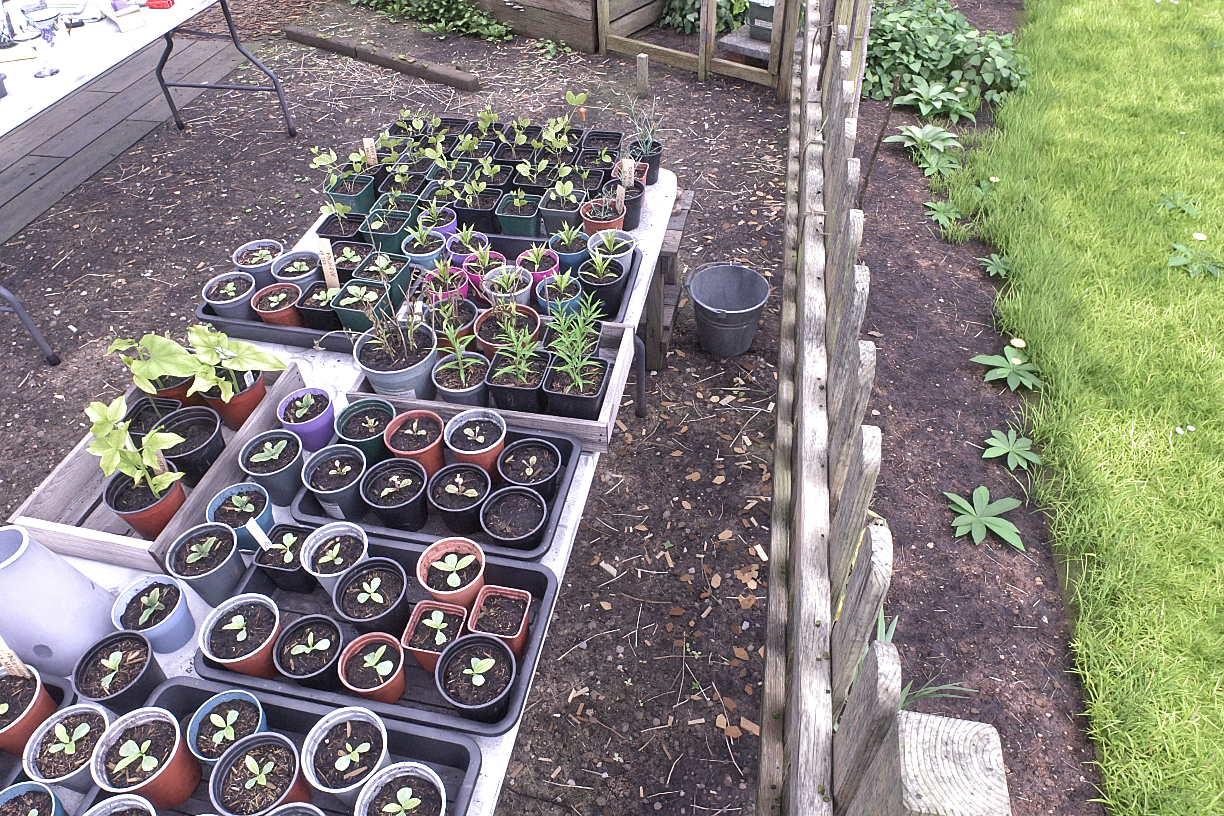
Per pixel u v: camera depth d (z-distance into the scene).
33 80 2.391
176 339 2.660
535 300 1.514
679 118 3.710
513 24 4.456
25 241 3.132
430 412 1.180
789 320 2.226
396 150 1.838
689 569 1.953
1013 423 2.199
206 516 1.078
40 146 3.737
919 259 2.854
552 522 1.080
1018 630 1.821
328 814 0.871
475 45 4.426
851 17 1.853
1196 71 3.876
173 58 4.455
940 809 0.560
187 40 4.650
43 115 3.973
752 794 1.577
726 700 1.713
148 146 3.687
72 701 0.925
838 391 1.221
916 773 0.578
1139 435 2.194
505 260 1.485
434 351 1.244
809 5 2.552
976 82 3.669
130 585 1.002
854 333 1.139
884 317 2.615
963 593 1.883
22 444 2.331
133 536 1.126
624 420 2.325
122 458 1.051
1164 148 3.360
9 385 2.521
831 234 1.566
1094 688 1.690
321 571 1.013
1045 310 2.515
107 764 0.836
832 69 1.817
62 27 2.467
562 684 1.755
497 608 0.976
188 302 2.805
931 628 1.821
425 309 1.408
